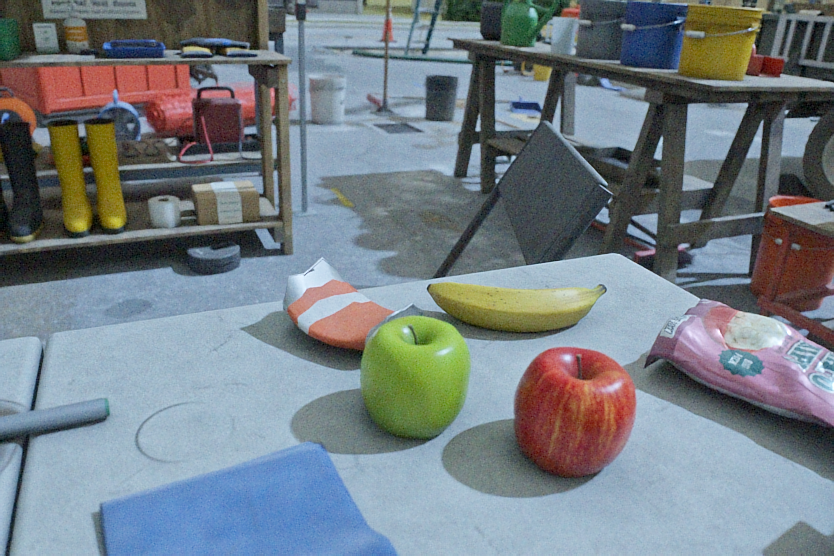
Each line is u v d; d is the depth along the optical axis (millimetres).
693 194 2684
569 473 374
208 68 7044
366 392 404
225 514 334
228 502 341
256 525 330
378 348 397
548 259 795
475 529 342
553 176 932
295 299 515
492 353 513
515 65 9037
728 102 2289
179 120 4319
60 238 2230
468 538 336
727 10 1987
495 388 467
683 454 406
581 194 799
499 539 336
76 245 2205
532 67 9169
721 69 2066
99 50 2333
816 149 3483
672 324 480
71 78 4546
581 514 355
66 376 454
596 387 361
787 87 2065
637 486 377
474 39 3411
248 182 2591
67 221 2229
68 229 2238
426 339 417
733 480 385
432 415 393
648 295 629
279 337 521
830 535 345
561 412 360
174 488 348
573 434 359
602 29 2519
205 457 384
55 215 2446
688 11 2109
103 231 2311
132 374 461
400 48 13002
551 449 368
